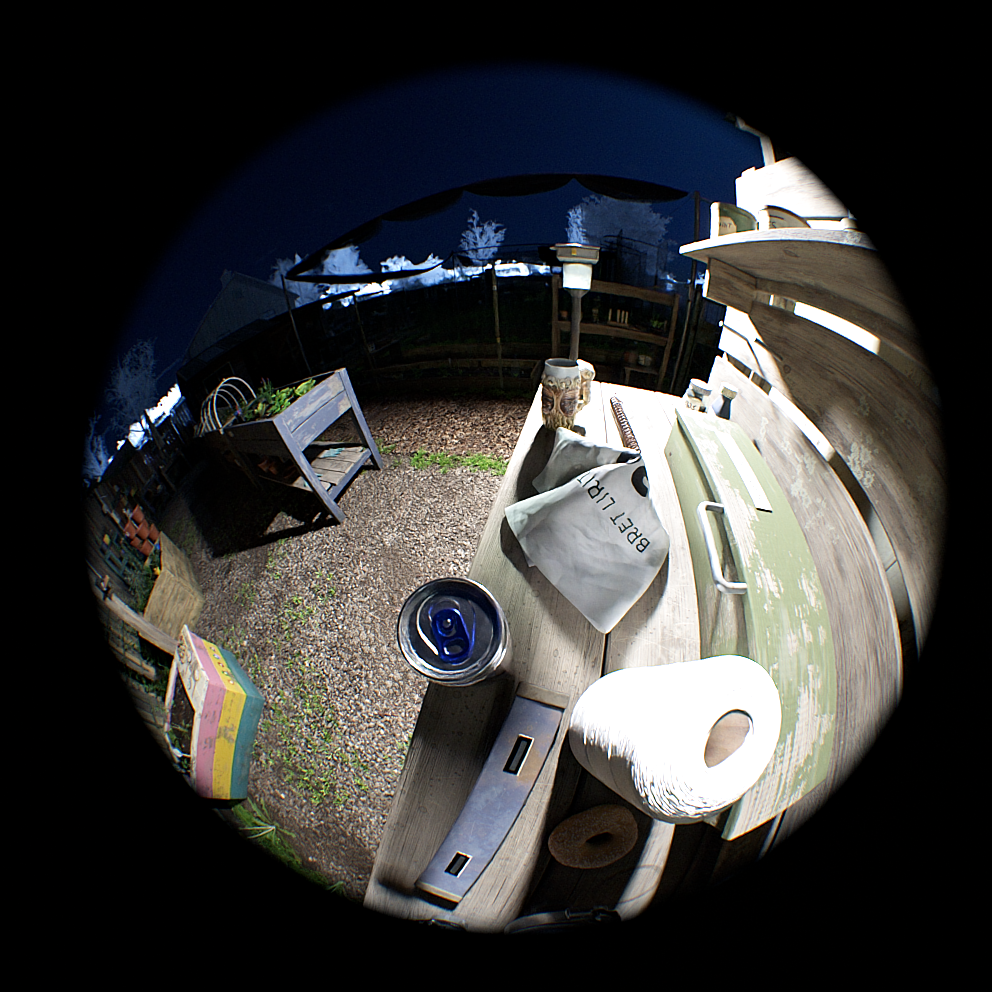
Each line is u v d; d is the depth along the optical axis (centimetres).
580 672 20.6
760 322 25.9
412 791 10.9
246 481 178.7
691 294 130.6
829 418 14.3
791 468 24.0
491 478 158.6
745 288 24.6
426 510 141.6
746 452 28.4
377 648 86.5
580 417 52.9
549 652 22.4
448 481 156.9
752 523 19.5
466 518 135.9
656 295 147.3
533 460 43.1
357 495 153.0
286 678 65.5
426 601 11.7
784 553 16.2
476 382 249.7
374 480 162.6
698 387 47.0
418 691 75.3
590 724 12.2
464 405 232.6
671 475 39.7
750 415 35.8
